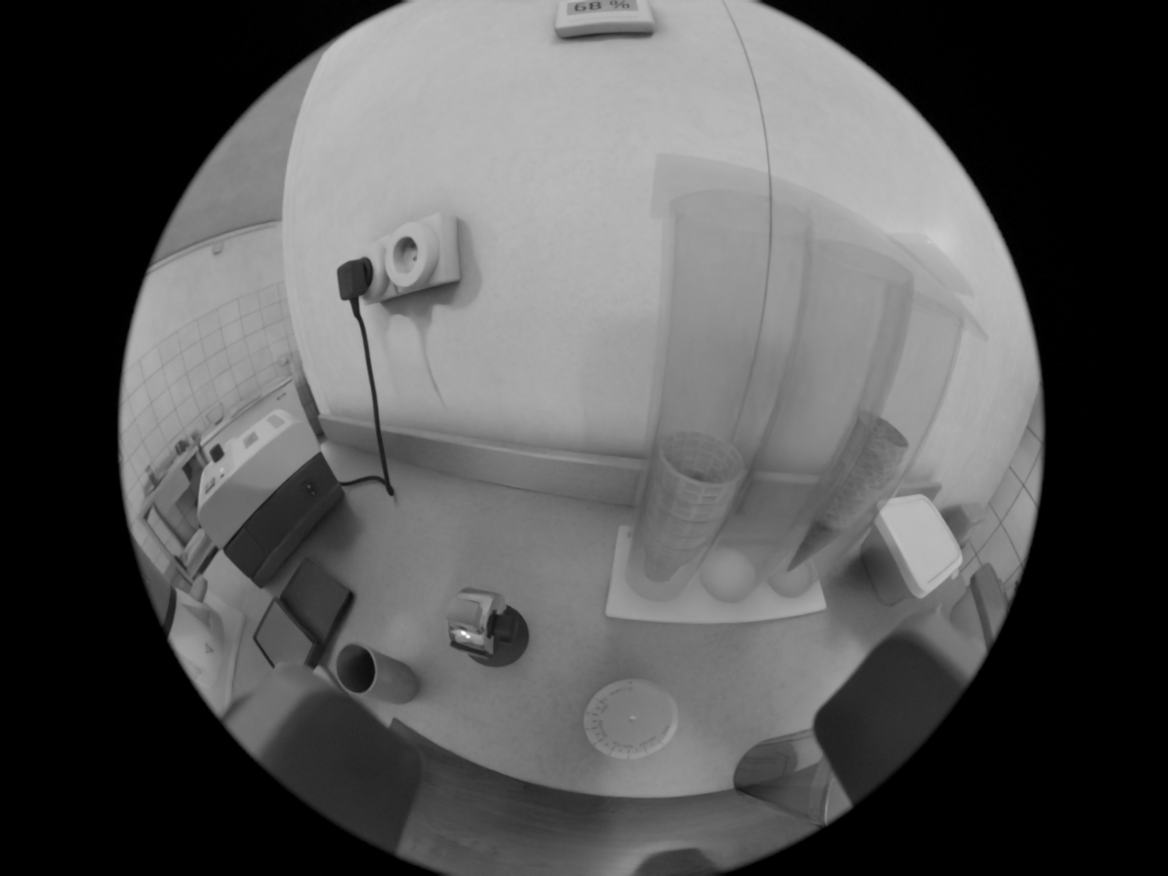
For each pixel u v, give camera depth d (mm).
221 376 710
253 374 1095
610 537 258
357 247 212
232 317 689
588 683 137
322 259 222
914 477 198
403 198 175
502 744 88
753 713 90
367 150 125
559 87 95
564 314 230
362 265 174
